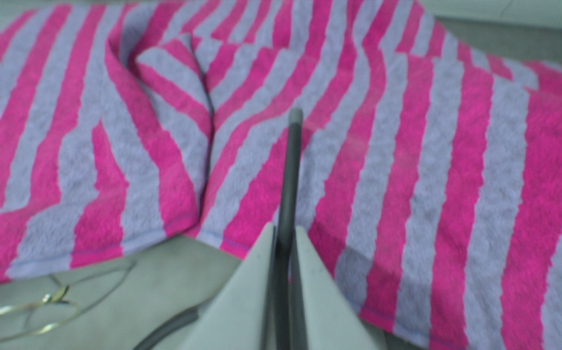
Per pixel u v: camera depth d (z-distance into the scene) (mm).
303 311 60
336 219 149
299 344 55
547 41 392
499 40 385
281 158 171
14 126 219
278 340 111
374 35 306
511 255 161
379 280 146
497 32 402
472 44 372
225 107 247
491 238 167
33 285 150
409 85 234
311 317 57
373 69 297
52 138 202
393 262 154
